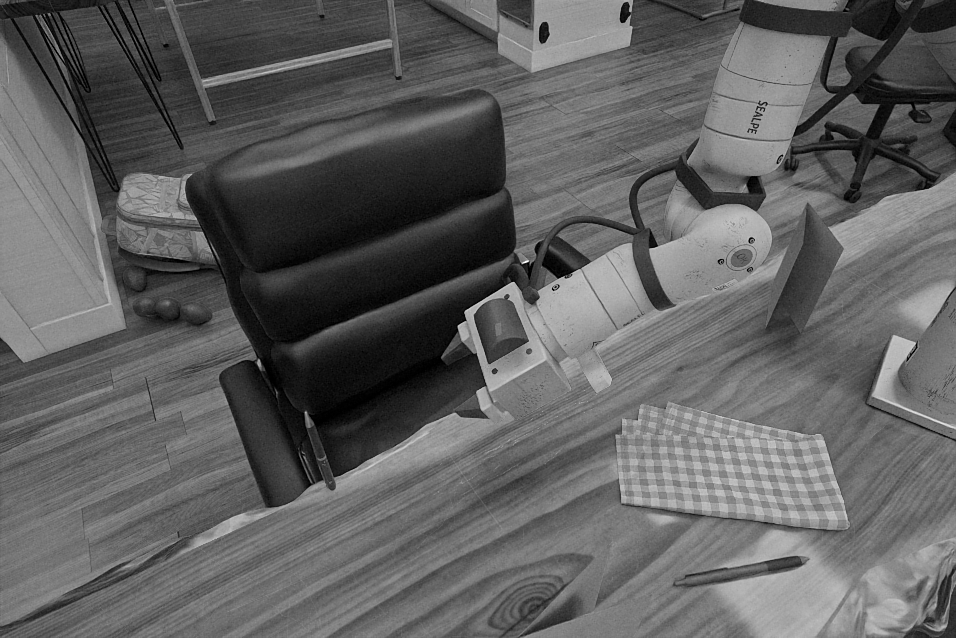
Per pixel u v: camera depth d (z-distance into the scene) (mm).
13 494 1564
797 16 424
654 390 773
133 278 2100
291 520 656
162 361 1887
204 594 602
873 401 740
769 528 635
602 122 2991
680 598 586
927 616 592
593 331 548
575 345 554
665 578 600
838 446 706
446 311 1089
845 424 728
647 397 765
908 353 784
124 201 1987
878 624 578
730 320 862
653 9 4191
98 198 2592
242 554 630
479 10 3730
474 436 728
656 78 3353
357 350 1022
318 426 1069
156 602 598
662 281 528
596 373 584
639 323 863
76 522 1500
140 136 3004
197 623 583
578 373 797
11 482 1589
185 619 586
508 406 557
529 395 553
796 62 443
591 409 753
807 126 483
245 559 626
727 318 865
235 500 1528
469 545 630
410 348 1083
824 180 2539
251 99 3297
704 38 3763
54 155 2140
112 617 590
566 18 3385
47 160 1970
